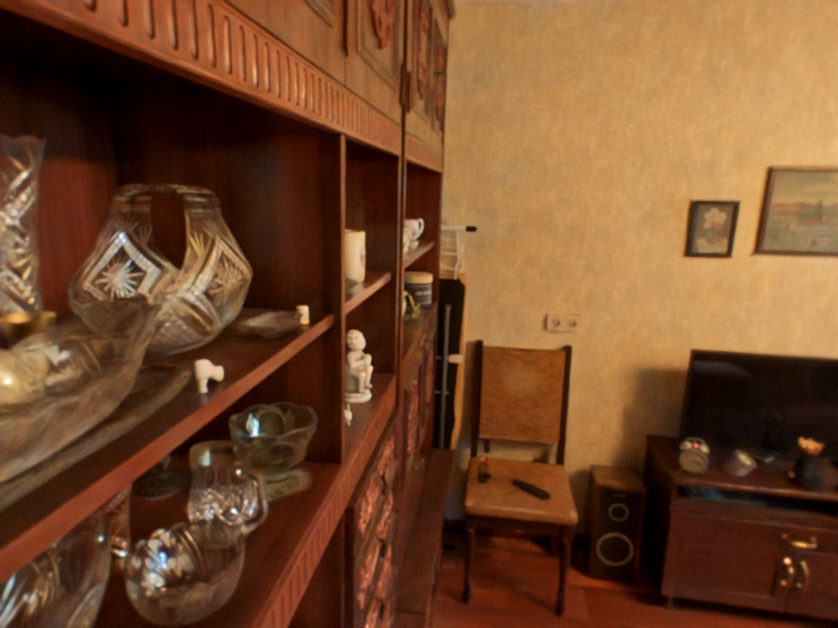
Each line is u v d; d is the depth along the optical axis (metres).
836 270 2.322
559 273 2.476
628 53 2.259
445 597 2.358
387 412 1.278
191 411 0.463
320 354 0.868
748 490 2.118
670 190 2.343
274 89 0.545
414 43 1.341
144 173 0.846
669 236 2.381
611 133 2.328
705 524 2.190
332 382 0.875
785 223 2.299
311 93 0.652
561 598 2.249
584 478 2.661
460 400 2.610
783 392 2.227
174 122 0.823
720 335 2.438
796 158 2.256
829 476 2.226
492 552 2.659
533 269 2.488
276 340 0.686
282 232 0.835
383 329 1.335
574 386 2.574
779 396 2.233
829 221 2.276
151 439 0.411
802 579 2.182
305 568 0.737
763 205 2.308
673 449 2.407
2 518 0.313
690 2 2.194
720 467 2.257
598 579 2.502
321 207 0.819
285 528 0.729
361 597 1.058
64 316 0.765
